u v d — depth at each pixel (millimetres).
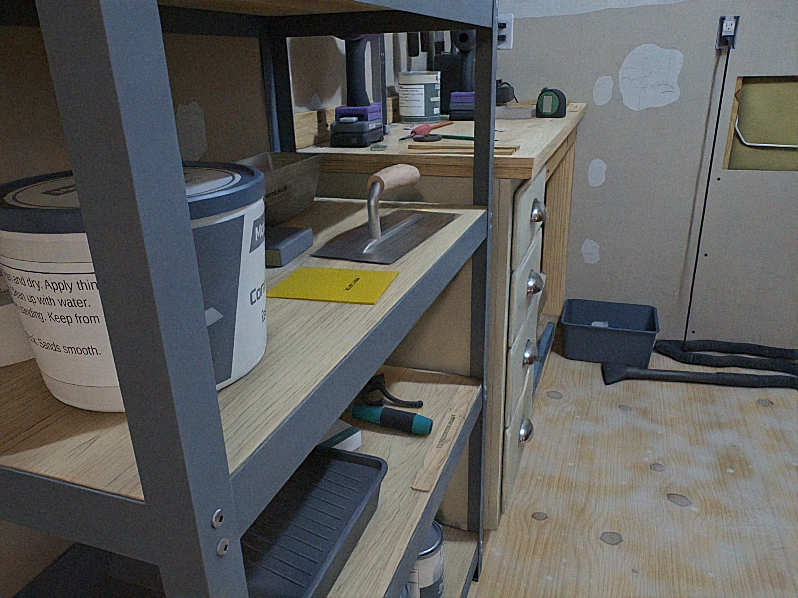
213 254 421
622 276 2314
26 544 702
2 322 504
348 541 719
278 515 756
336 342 541
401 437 978
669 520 1449
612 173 2197
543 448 1729
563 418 1870
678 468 1631
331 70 1296
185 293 307
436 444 950
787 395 1963
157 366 302
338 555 692
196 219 404
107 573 720
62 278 390
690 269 2224
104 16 244
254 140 1053
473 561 1223
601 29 2050
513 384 1210
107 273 291
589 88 2125
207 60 916
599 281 2350
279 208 928
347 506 762
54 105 680
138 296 290
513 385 1211
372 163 1095
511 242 1096
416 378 1158
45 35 255
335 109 1174
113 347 308
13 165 641
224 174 496
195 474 330
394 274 701
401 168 852
